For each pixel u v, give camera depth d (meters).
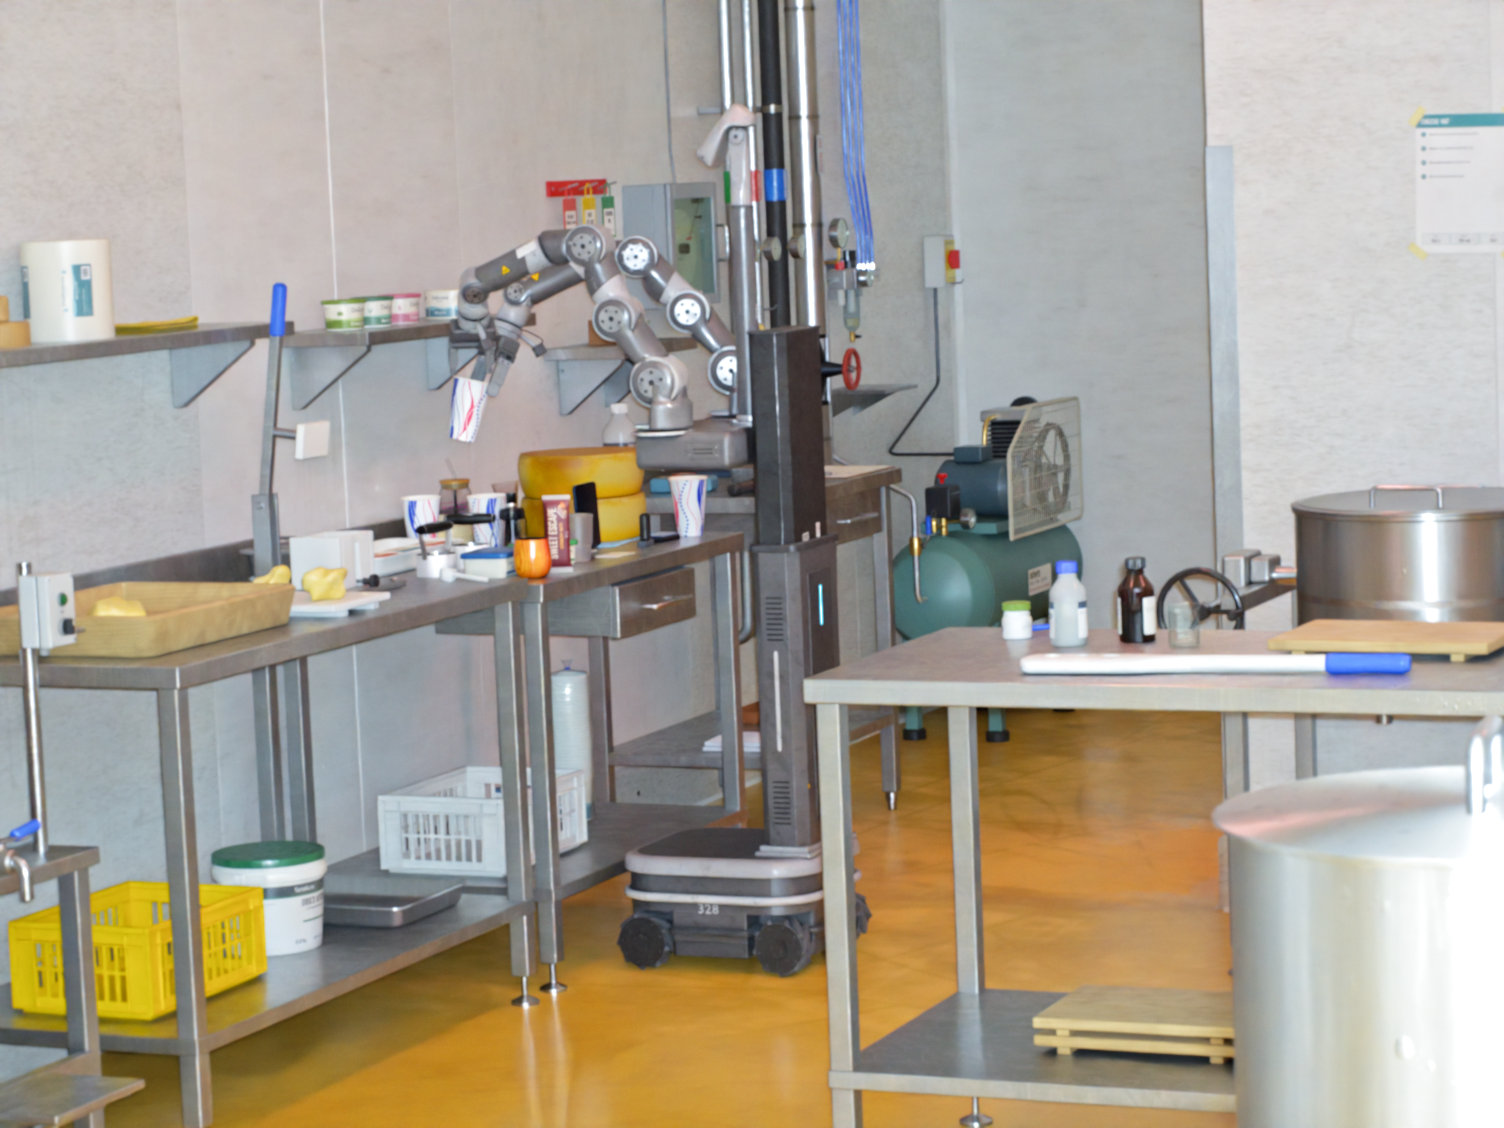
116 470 7.647
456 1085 7.168
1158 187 11.721
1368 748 8.355
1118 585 11.917
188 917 6.626
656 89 9.990
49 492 7.430
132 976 6.820
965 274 12.003
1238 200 8.333
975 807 6.661
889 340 11.526
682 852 8.127
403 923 7.574
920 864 9.227
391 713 8.695
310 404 8.281
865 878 9.076
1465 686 5.697
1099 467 11.898
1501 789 1.873
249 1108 7.052
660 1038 7.489
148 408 7.754
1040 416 11.399
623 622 8.153
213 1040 6.693
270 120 8.190
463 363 8.796
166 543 7.819
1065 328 11.891
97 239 7.214
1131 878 8.939
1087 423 11.898
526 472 8.651
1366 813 1.827
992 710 11.107
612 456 8.607
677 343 9.592
